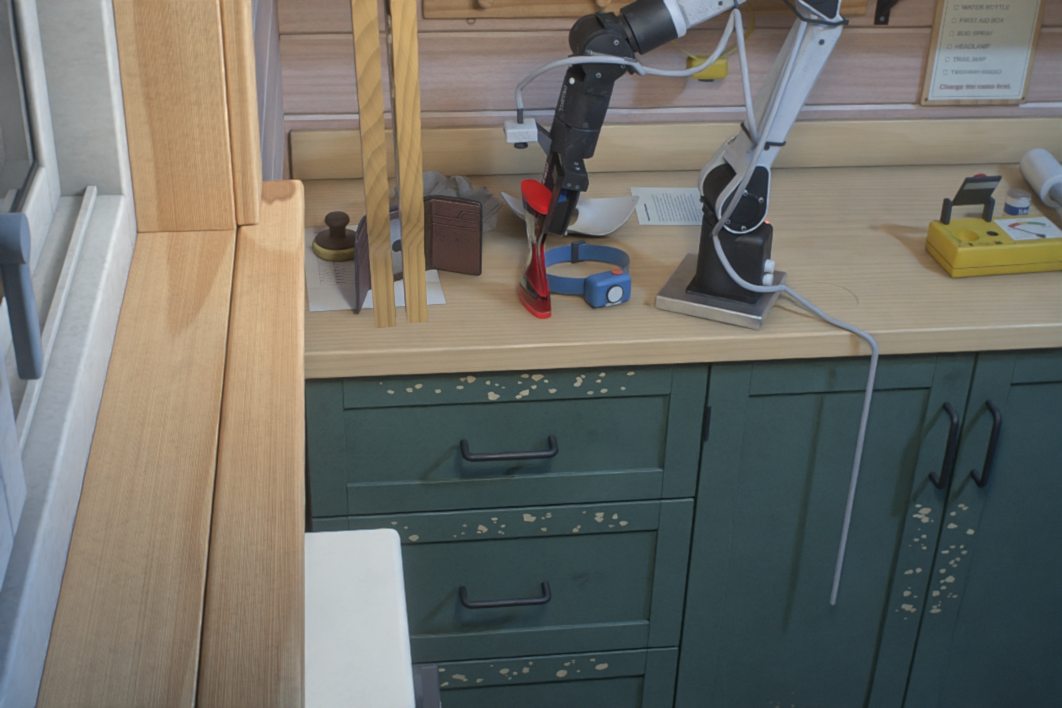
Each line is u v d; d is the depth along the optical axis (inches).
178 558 27.46
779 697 85.17
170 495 29.14
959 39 86.57
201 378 32.94
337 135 84.24
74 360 30.24
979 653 85.55
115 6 35.99
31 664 23.94
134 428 31.14
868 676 85.28
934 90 88.02
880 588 81.95
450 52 83.43
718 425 74.58
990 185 77.31
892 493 78.65
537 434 73.75
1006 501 79.99
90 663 24.96
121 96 37.06
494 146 85.84
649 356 71.14
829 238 80.91
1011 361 74.99
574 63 65.12
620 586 79.40
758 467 76.60
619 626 80.47
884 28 86.31
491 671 80.90
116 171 36.97
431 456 73.59
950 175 89.00
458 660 80.47
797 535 79.24
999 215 84.26
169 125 37.69
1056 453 78.77
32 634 24.12
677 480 75.98
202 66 37.03
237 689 24.55
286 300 36.16
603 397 73.16
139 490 29.25
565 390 72.35
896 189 86.93
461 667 80.47
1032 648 85.93
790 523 78.76
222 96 37.49
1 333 29.79
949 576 81.80
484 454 71.92
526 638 80.03
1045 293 76.14
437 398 71.62
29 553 24.82
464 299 73.59
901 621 83.05
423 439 73.02
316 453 72.28
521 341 70.19
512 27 83.17
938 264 78.61
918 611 82.84
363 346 69.33
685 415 74.01
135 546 27.73
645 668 82.30
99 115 36.18
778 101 65.40
